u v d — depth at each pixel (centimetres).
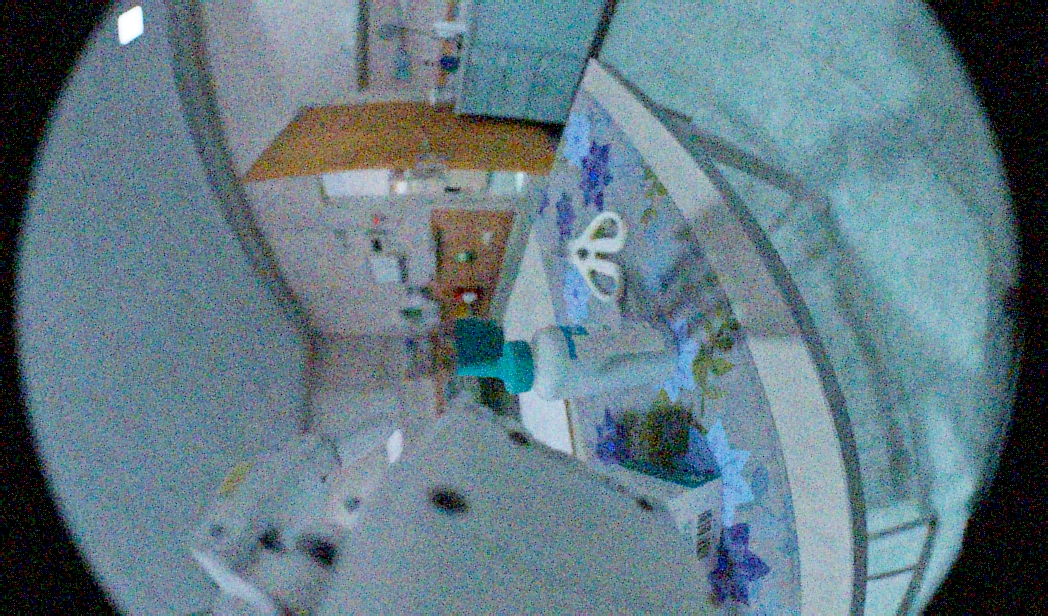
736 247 18.1
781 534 11.5
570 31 142.6
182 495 99.0
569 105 190.7
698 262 21.8
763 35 56.7
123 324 76.9
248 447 209.8
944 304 21.1
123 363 73.9
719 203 19.2
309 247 316.6
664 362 23.6
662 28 103.0
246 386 228.1
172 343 126.2
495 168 161.0
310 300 397.6
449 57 165.4
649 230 27.7
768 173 45.1
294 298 386.1
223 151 183.4
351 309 434.2
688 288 23.1
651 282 27.8
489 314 505.5
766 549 12.2
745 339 17.6
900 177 29.8
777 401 14.6
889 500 26.3
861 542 6.2
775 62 57.2
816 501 10.0
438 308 437.9
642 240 28.9
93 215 44.8
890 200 34.5
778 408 14.4
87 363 42.8
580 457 42.3
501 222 344.7
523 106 186.2
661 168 25.2
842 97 39.6
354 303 423.4
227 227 199.0
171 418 112.4
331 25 138.2
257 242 285.3
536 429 60.9
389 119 180.6
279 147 144.8
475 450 5.5
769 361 15.5
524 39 145.5
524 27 138.7
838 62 35.6
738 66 72.4
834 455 9.8
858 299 47.7
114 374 64.5
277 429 279.2
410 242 346.8
